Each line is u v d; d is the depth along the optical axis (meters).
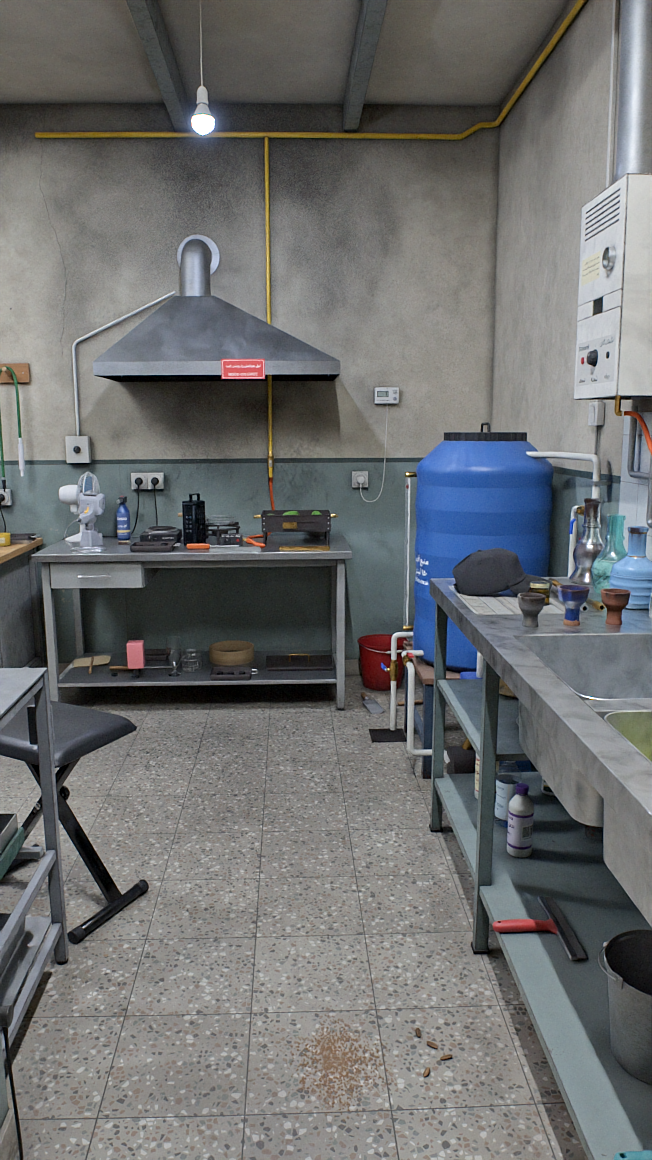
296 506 4.427
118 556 3.799
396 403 4.318
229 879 2.510
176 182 4.106
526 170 3.658
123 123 4.046
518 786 2.231
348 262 4.208
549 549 3.232
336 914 2.325
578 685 1.979
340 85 3.847
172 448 4.347
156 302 4.178
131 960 2.120
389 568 4.507
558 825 2.425
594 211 2.361
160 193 4.113
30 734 2.015
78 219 4.121
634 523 2.556
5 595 3.983
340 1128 1.597
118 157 4.075
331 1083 1.712
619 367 2.219
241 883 2.487
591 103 2.858
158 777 3.252
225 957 2.133
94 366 3.727
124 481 4.369
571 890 2.080
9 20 3.178
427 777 3.229
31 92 3.883
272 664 4.192
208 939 2.210
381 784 3.182
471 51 3.489
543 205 3.426
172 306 3.936
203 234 4.157
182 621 4.519
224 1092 1.688
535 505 3.089
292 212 4.153
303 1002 1.962
